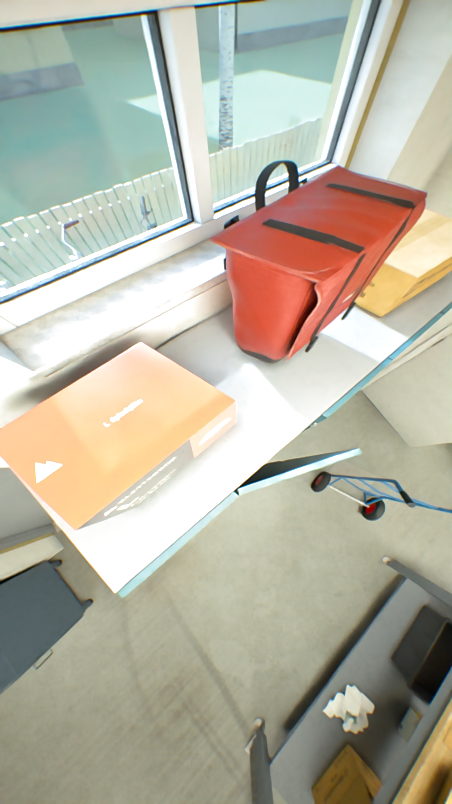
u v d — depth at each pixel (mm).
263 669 1592
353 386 640
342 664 1455
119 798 1358
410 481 2130
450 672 1049
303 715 1367
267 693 1542
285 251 292
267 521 1992
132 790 1370
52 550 1811
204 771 1400
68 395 385
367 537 1935
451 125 782
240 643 1651
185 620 1708
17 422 364
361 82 628
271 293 321
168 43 368
